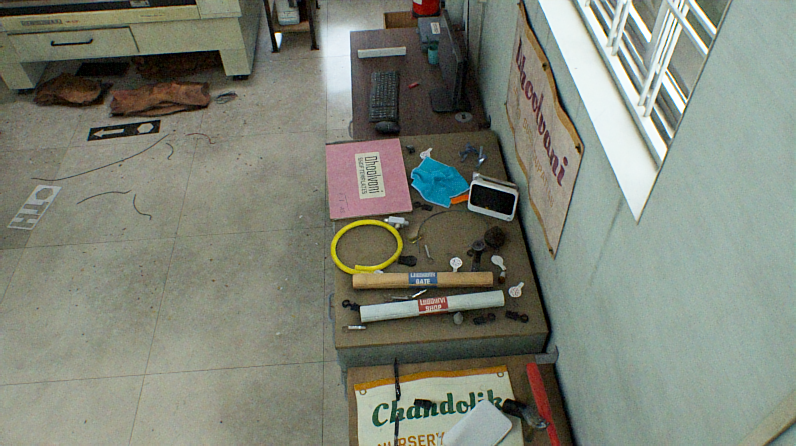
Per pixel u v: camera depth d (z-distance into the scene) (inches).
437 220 83.42
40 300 117.76
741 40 31.99
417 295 75.01
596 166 54.35
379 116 104.08
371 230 82.58
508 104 86.10
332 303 115.26
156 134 149.70
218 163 142.07
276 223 129.11
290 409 101.53
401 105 107.25
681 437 41.75
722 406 36.28
